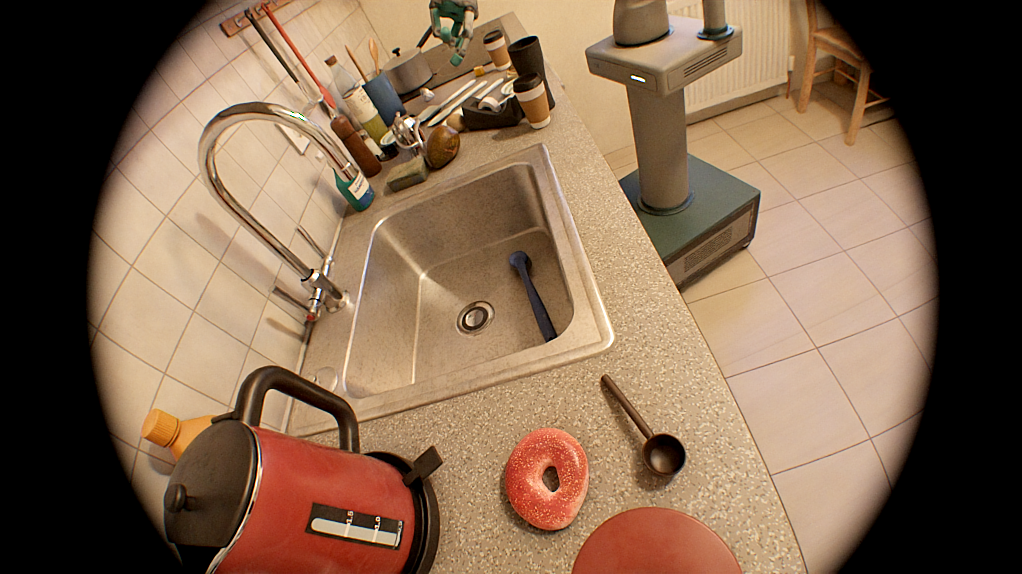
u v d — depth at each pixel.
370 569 0.307
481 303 0.795
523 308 0.747
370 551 0.307
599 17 1.631
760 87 1.845
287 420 0.559
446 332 0.783
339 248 0.809
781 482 0.979
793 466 0.990
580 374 0.434
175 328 0.433
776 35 1.632
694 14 1.561
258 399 0.314
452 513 0.389
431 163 0.850
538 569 0.329
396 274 0.829
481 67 1.148
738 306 1.349
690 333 0.414
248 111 0.407
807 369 1.129
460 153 0.877
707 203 1.305
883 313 1.118
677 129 1.105
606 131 2.084
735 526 0.293
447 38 0.843
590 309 0.480
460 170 0.826
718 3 0.753
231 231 0.567
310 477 0.282
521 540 0.349
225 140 0.599
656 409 0.379
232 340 0.513
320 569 0.269
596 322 0.464
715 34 0.806
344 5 1.300
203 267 0.499
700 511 0.311
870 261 1.239
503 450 0.412
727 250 1.392
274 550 0.239
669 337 0.421
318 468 0.296
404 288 0.839
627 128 2.083
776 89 1.956
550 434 0.378
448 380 0.493
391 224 0.832
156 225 0.440
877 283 1.183
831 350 1.130
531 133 0.813
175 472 0.261
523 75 0.761
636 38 0.902
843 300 1.204
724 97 1.880
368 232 0.805
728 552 0.190
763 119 1.901
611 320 0.462
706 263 1.388
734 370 1.221
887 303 1.131
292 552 0.250
